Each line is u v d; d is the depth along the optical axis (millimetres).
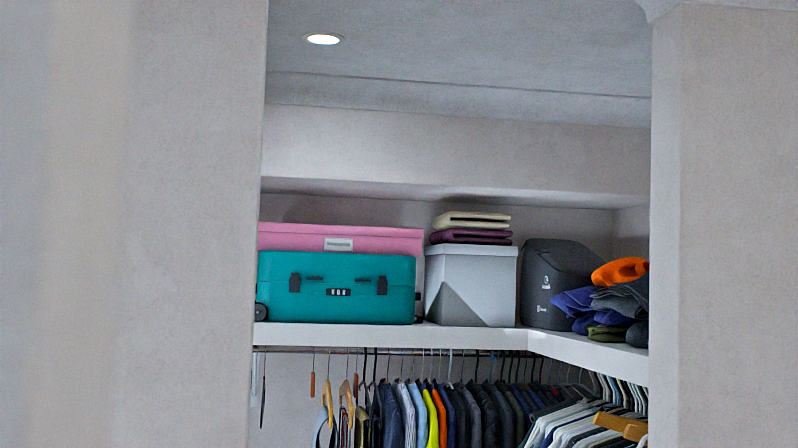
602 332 2019
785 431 1352
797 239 1379
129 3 325
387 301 2422
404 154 2347
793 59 1400
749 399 1345
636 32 1787
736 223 1363
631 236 2800
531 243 2664
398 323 2425
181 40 1237
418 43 1923
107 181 298
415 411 2355
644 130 2470
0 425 217
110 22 292
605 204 2755
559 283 2401
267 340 2323
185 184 1223
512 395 2447
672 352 1350
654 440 1401
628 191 2449
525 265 2664
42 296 224
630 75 2154
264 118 2289
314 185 2470
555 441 2003
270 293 2369
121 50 313
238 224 1232
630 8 1634
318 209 2796
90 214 274
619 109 2435
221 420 1209
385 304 2420
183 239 1218
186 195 1223
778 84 1392
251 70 1251
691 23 1374
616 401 2264
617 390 2183
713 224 1356
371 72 2211
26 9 225
